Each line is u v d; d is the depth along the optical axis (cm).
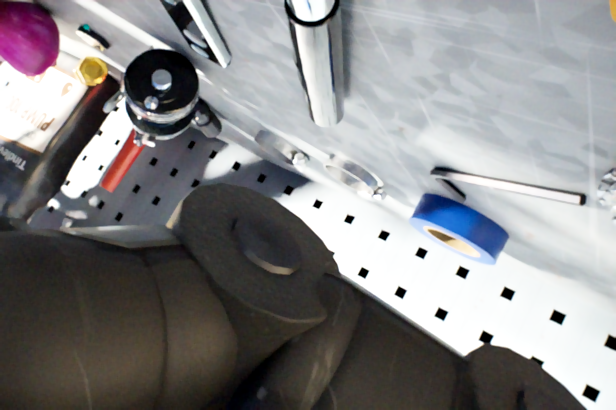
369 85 26.4
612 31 14.5
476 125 24.1
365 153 37.4
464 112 23.6
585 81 17.1
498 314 44.4
